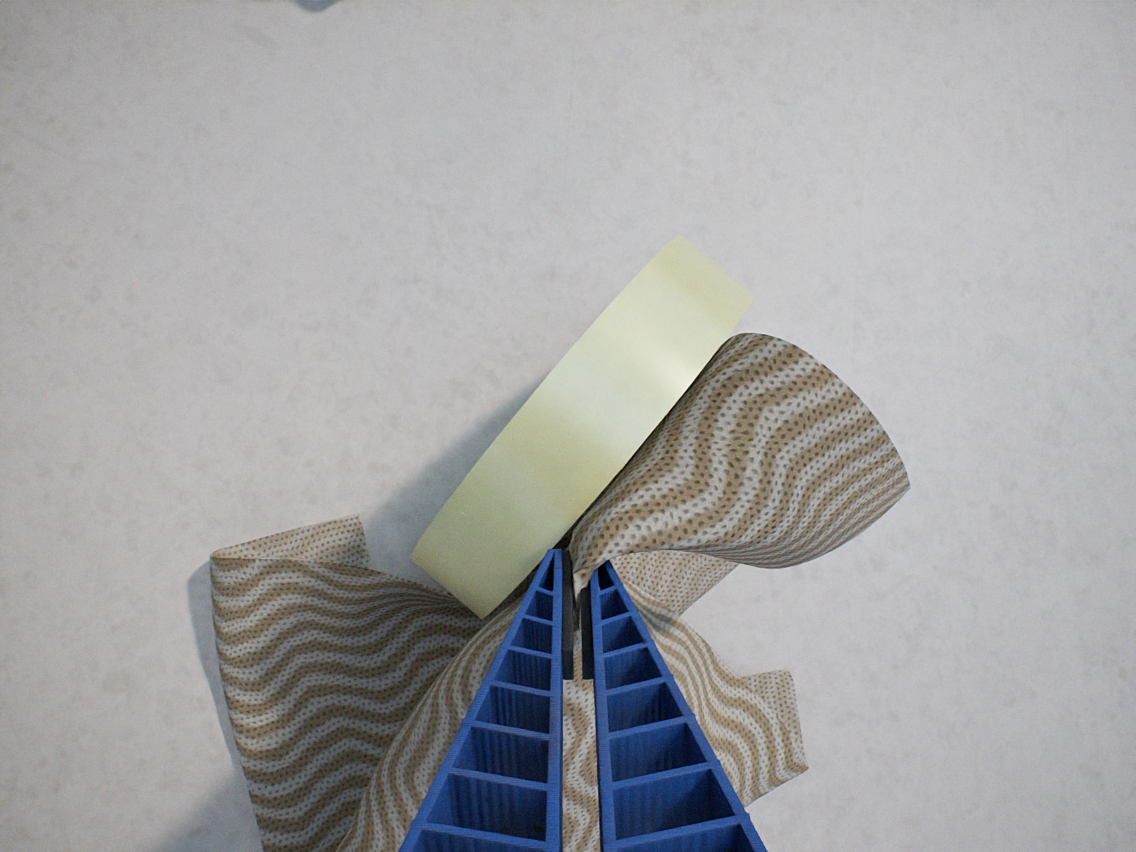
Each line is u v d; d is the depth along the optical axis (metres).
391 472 0.286
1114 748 0.298
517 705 0.133
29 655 0.269
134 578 0.275
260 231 0.291
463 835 0.105
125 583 0.274
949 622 0.298
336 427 0.286
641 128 0.309
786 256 0.308
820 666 0.292
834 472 0.179
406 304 0.293
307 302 0.290
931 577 0.299
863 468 0.184
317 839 0.266
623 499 0.167
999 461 0.306
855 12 0.322
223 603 0.259
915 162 0.317
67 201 0.287
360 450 0.286
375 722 0.274
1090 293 0.317
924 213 0.315
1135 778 0.298
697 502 0.166
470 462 0.289
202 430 0.282
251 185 0.293
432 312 0.294
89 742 0.268
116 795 0.267
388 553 0.283
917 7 0.325
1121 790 0.297
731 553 0.186
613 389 0.178
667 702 0.133
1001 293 0.314
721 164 0.310
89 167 0.289
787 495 0.174
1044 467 0.308
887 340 0.308
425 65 0.304
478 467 0.182
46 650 0.270
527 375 0.294
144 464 0.279
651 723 0.124
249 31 0.299
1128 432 0.312
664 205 0.306
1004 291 0.314
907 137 0.318
